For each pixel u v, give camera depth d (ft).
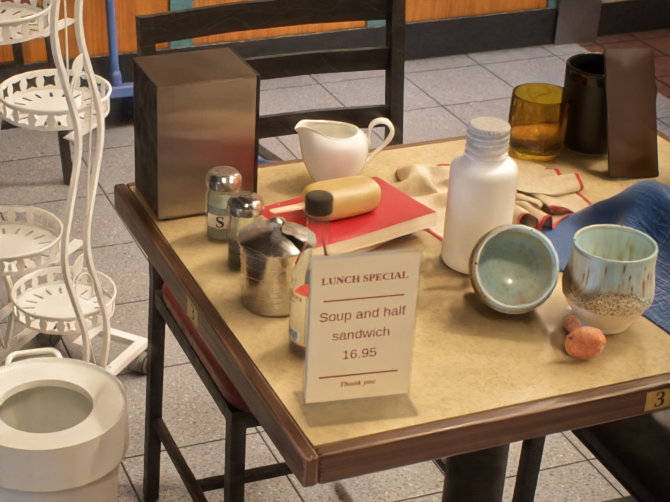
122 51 13.136
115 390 7.123
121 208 5.689
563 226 5.434
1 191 11.415
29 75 8.268
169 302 6.855
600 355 4.638
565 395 4.443
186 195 5.427
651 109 5.854
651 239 4.700
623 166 5.827
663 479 5.590
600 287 4.615
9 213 8.234
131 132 12.504
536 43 14.600
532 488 6.731
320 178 5.654
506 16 14.324
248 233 4.801
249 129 5.384
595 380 4.506
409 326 4.257
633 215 5.223
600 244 4.819
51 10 7.203
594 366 4.579
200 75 5.270
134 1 12.944
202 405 8.762
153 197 5.452
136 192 5.681
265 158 11.994
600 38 14.844
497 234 4.726
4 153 12.073
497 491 5.758
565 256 5.235
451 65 14.082
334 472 4.185
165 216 5.440
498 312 4.876
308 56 7.024
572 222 5.438
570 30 14.617
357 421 4.290
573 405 4.402
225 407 6.253
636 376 4.529
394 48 7.089
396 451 4.232
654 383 4.498
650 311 4.887
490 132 4.868
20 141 12.301
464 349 4.661
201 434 8.491
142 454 8.307
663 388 4.506
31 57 12.866
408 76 13.800
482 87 13.565
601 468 8.240
